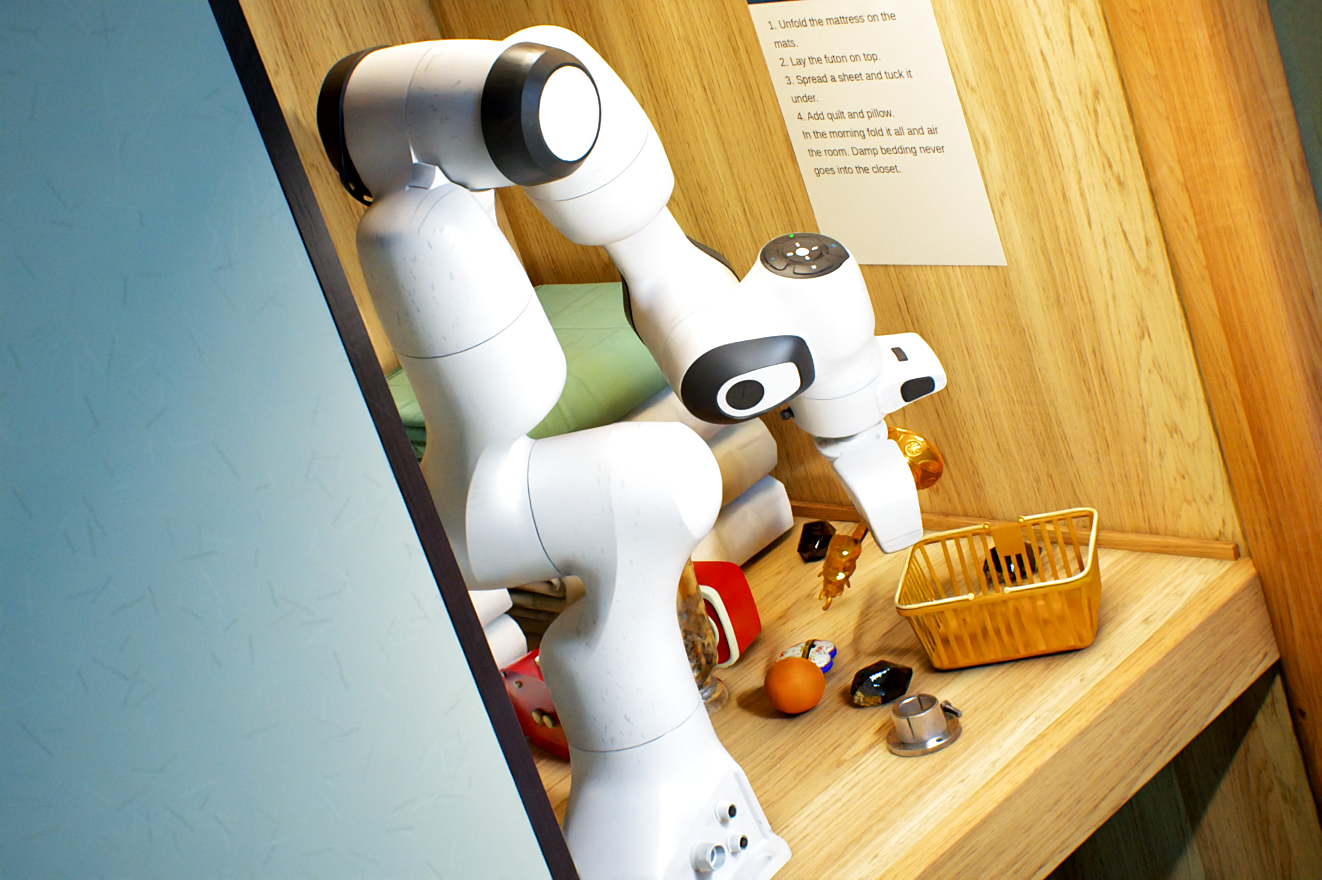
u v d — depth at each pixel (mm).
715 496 2013
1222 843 2565
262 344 1522
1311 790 2452
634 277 2246
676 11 2519
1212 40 2108
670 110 2590
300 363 1540
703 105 2556
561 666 2060
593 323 2606
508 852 1666
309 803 1560
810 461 2701
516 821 1670
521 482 2012
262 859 1539
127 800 1475
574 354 2535
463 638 1632
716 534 2621
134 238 1461
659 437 2000
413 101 1888
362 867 1589
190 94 1481
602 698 2057
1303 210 2200
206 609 1504
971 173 2366
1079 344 2379
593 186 2014
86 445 1446
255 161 1512
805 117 2470
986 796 2121
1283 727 2437
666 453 1989
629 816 2066
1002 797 2113
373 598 1585
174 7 1471
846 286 2178
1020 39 2257
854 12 2367
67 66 1427
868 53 2379
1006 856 2118
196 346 1491
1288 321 2196
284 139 1524
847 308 2186
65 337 1434
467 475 1978
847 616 2495
